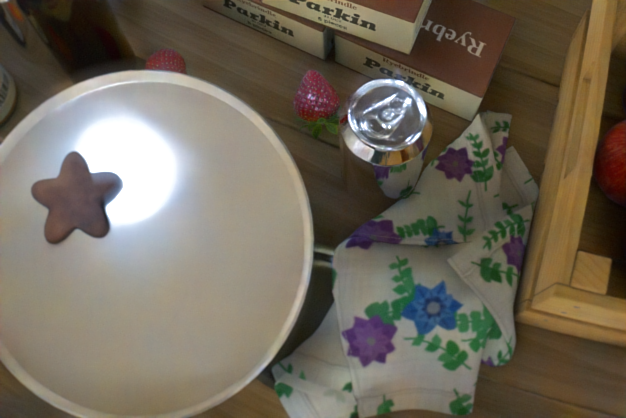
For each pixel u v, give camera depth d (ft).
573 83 1.668
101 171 1.285
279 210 1.311
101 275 1.164
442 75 1.692
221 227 1.271
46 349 1.043
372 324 1.313
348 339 1.285
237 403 1.276
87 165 1.301
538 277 1.279
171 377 1.060
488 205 1.612
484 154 1.691
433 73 1.693
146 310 1.136
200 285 1.187
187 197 1.301
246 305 1.176
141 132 1.379
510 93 1.883
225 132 1.407
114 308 1.126
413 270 1.386
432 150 1.748
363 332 1.299
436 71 1.698
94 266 1.173
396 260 1.407
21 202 1.227
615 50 1.891
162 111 1.418
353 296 1.346
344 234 1.576
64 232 1.184
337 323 1.306
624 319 1.129
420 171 1.554
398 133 1.339
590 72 1.535
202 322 1.140
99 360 1.053
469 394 1.308
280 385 1.223
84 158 1.308
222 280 1.201
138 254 1.206
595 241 1.581
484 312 1.338
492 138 1.758
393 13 1.581
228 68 1.836
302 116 1.688
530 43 2.000
